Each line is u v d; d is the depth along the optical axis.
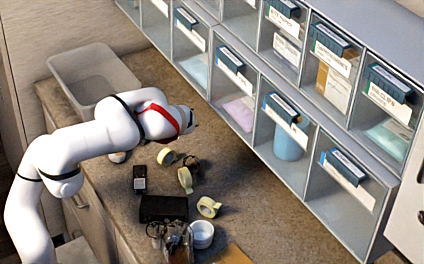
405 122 0.943
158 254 1.359
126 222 1.430
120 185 1.530
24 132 1.968
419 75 0.906
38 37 1.791
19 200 1.297
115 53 2.007
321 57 1.085
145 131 1.278
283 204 1.519
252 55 1.279
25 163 1.266
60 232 2.315
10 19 1.701
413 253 0.888
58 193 1.183
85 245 1.560
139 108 1.295
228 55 1.305
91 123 1.202
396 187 0.990
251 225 1.454
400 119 0.951
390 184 0.986
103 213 1.605
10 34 1.726
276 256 1.381
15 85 1.830
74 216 2.054
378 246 1.098
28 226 1.263
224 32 1.348
